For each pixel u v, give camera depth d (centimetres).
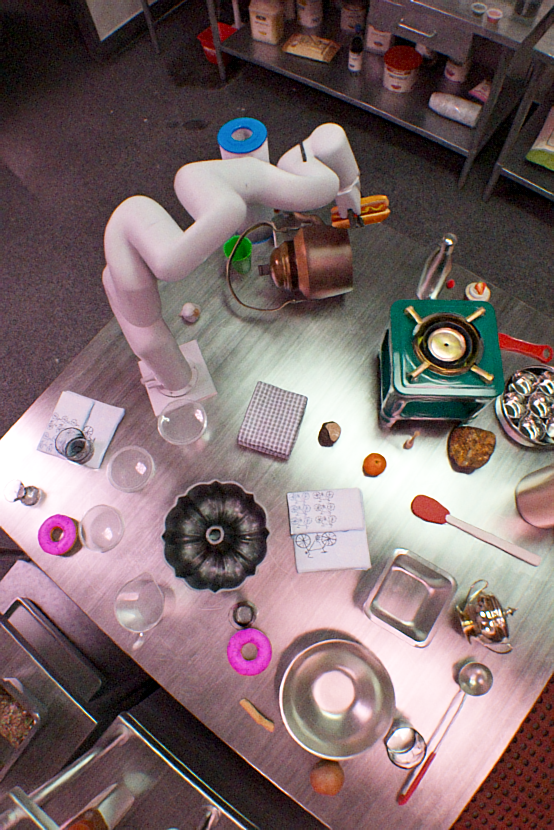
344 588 115.2
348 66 255.8
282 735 105.2
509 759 165.6
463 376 103.9
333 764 98.0
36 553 124.3
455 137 237.4
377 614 109.4
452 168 262.8
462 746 100.8
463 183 252.1
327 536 119.2
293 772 102.2
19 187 287.1
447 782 98.4
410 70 236.5
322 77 260.6
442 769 99.5
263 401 126.2
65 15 352.7
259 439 122.7
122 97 307.2
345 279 128.6
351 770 101.3
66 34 342.1
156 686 187.2
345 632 111.8
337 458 126.1
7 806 61.0
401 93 250.4
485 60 256.6
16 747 100.2
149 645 114.3
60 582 121.2
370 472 120.8
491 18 174.1
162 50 321.8
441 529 117.8
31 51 339.0
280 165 98.2
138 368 140.2
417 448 125.2
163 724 116.2
